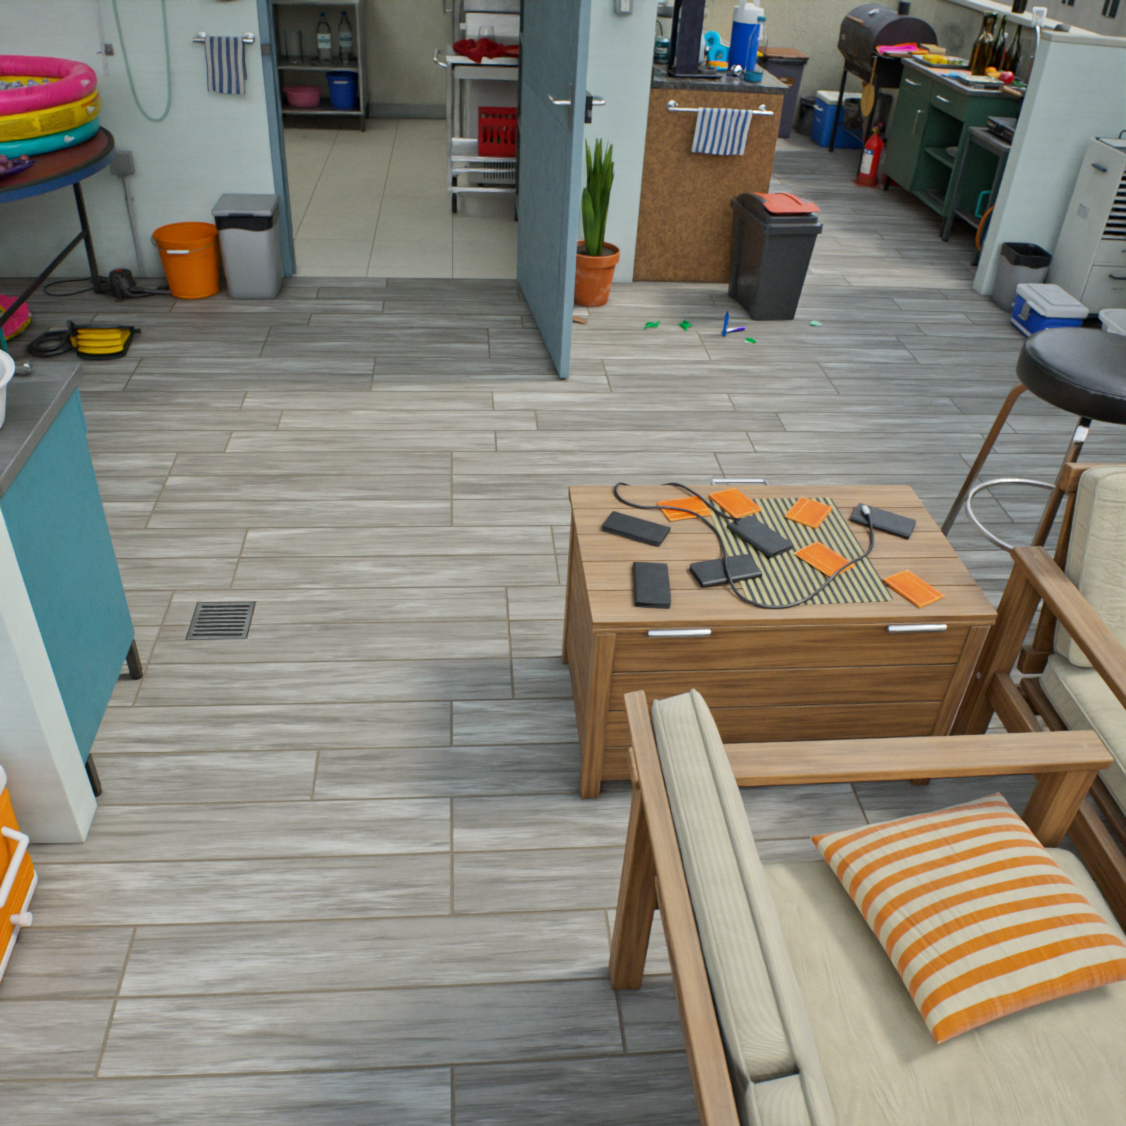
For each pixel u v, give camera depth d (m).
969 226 5.898
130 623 2.358
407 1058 1.703
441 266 4.838
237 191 4.377
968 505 2.708
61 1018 1.719
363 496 3.141
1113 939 1.409
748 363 4.105
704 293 4.730
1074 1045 1.352
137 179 4.305
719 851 1.133
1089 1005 1.406
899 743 1.571
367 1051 1.709
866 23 6.378
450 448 3.411
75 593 2.015
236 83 4.052
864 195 6.306
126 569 2.775
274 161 4.324
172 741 2.267
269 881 1.980
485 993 1.811
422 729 2.342
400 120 7.305
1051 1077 1.315
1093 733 1.609
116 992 1.767
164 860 2.005
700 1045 0.968
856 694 2.091
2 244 4.406
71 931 1.859
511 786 2.216
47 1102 1.599
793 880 1.569
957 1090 1.296
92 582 2.112
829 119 7.195
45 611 1.864
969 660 2.056
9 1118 1.573
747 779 1.505
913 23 6.158
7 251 4.426
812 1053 1.017
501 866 2.041
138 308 4.259
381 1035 1.734
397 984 1.816
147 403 3.568
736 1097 1.347
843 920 1.508
